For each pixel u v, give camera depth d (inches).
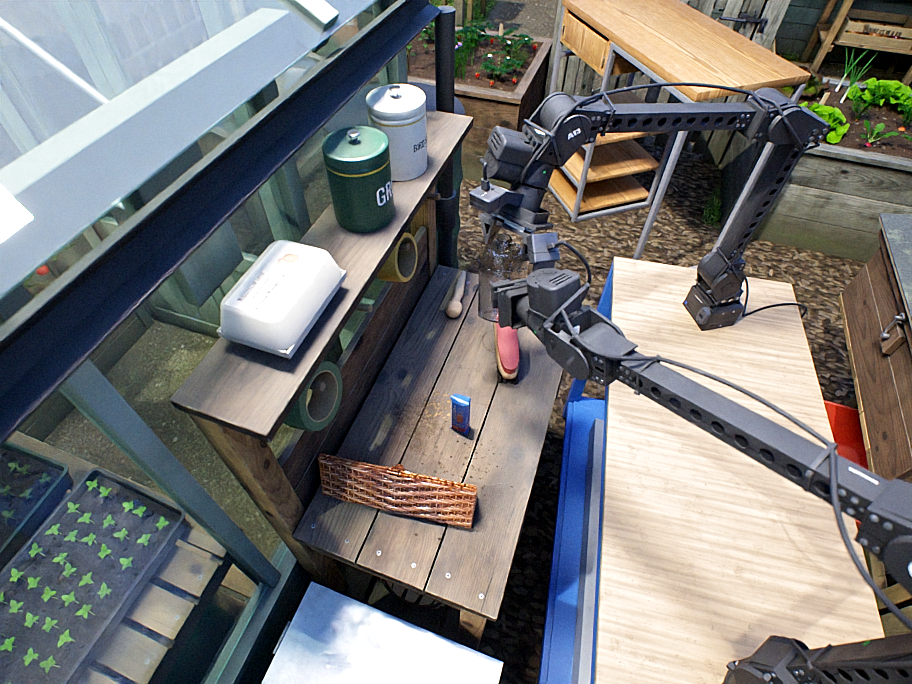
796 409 43.64
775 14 100.59
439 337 49.00
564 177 119.32
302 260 26.29
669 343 48.49
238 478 31.15
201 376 25.27
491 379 45.78
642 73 117.92
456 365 46.83
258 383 24.96
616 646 32.57
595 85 155.28
